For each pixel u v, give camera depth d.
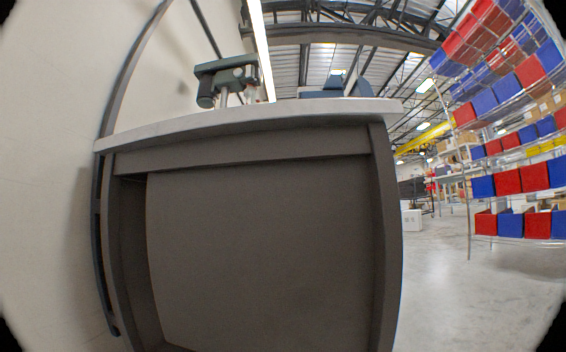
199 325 0.257
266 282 0.272
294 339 0.241
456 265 0.814
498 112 0.570
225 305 0.265
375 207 0.271
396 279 0.218
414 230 2.102
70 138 0.240
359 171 0.299
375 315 0.228
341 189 0.295
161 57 0.589
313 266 0.272
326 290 0.260
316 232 0.284
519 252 0.426
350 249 0.273
